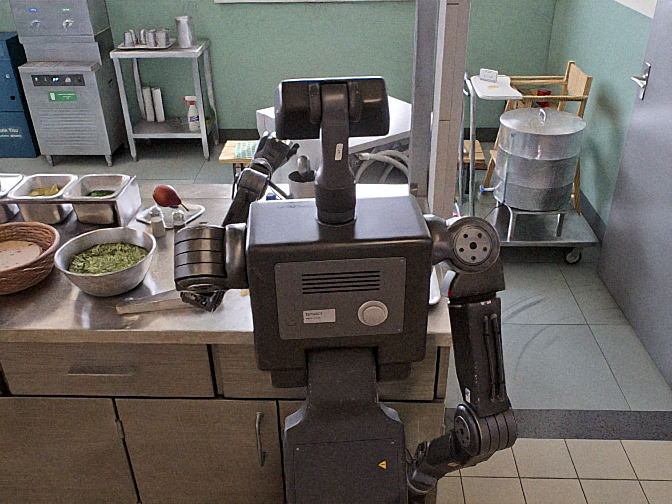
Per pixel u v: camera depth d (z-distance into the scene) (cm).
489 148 483.6
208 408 158.5
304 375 107.3
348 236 95.5
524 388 256.4
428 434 160.1
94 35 429.1
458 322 107.7
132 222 191.8
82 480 174.0
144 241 166.3
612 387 255.9
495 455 226.9
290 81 91.2
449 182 183.4
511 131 310.7
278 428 161.2
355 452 108.4
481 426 106.0
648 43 271.1
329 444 108.2
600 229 357.3
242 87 480.3
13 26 464.1
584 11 384.5
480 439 105.9
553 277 326.8
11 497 178.8
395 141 263.9
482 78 367.2
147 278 164.4
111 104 457.9
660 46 260.6
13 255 164.5
